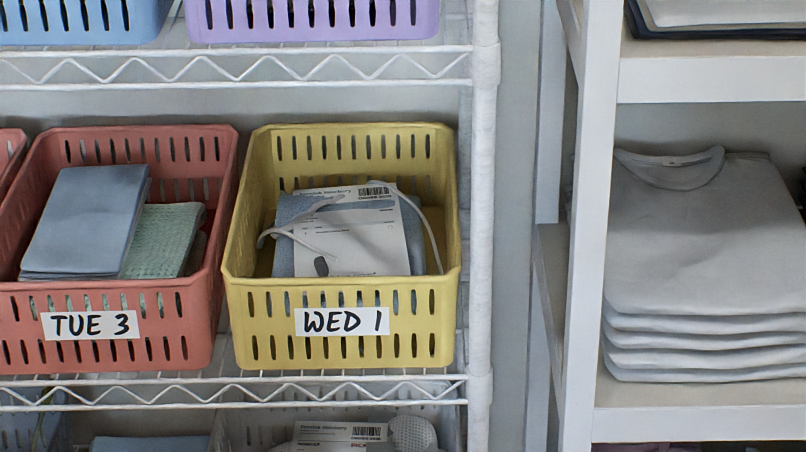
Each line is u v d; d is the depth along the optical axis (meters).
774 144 1.601
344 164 1.552
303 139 1.537
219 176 1.559
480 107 1.154
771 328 1.274
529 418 1.737
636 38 1.128
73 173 1.476
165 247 1.406
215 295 1.342
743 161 1.521
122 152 1.541
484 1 1.104
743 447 1.835
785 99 1.120
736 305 1.269
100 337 1.279
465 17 1.185
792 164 1.615
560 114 1.518
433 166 1.555
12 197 1.399
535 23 1.519
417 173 1.558
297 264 1.365
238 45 1.528
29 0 1.110
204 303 1.276
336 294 1.258
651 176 1.499
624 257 1.339
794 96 1.119
